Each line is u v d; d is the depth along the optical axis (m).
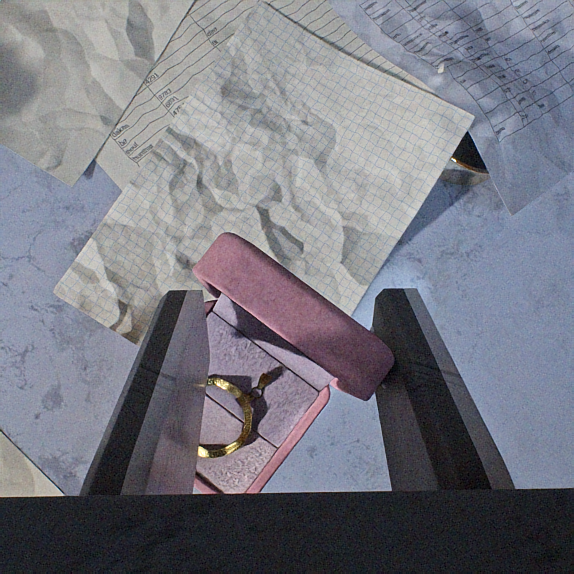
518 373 0.307
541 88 0.314
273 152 0.300
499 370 0.306
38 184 0.289
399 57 0.299
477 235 0.311
